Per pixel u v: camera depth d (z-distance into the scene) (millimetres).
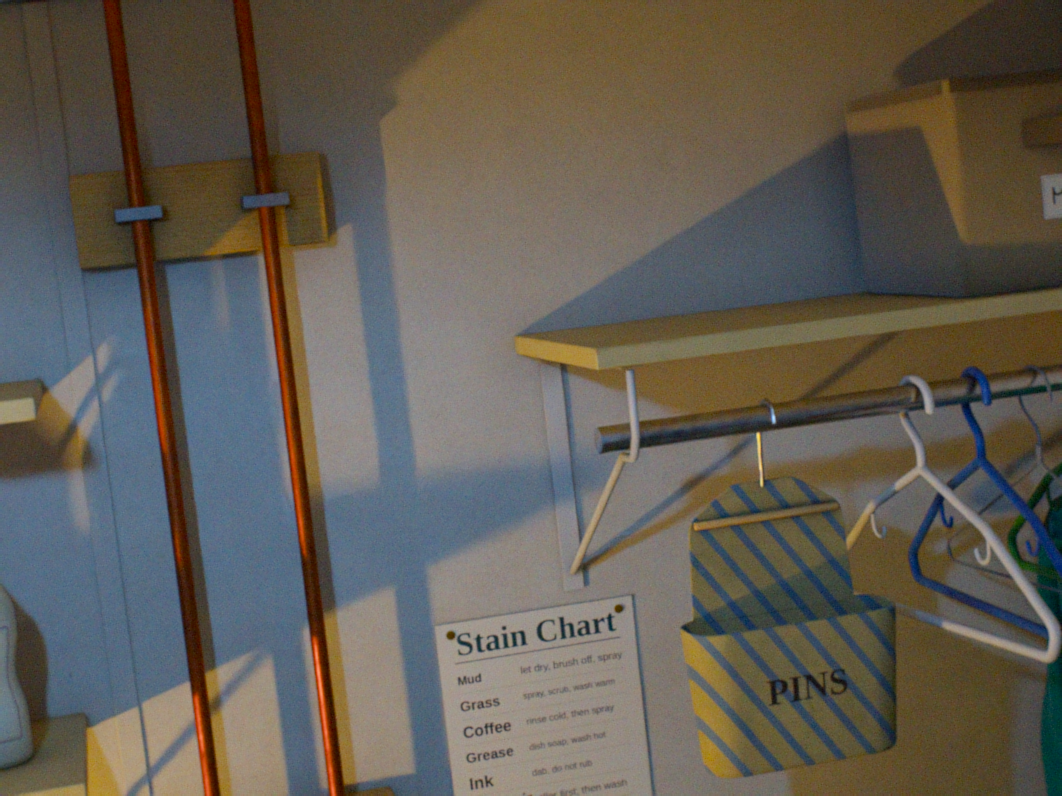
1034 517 1618
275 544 1852
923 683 2022
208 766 1786
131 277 1804
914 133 1760
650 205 1917
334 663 1874
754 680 1647
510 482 1903
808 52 1945
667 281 1926
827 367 1973
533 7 1876
